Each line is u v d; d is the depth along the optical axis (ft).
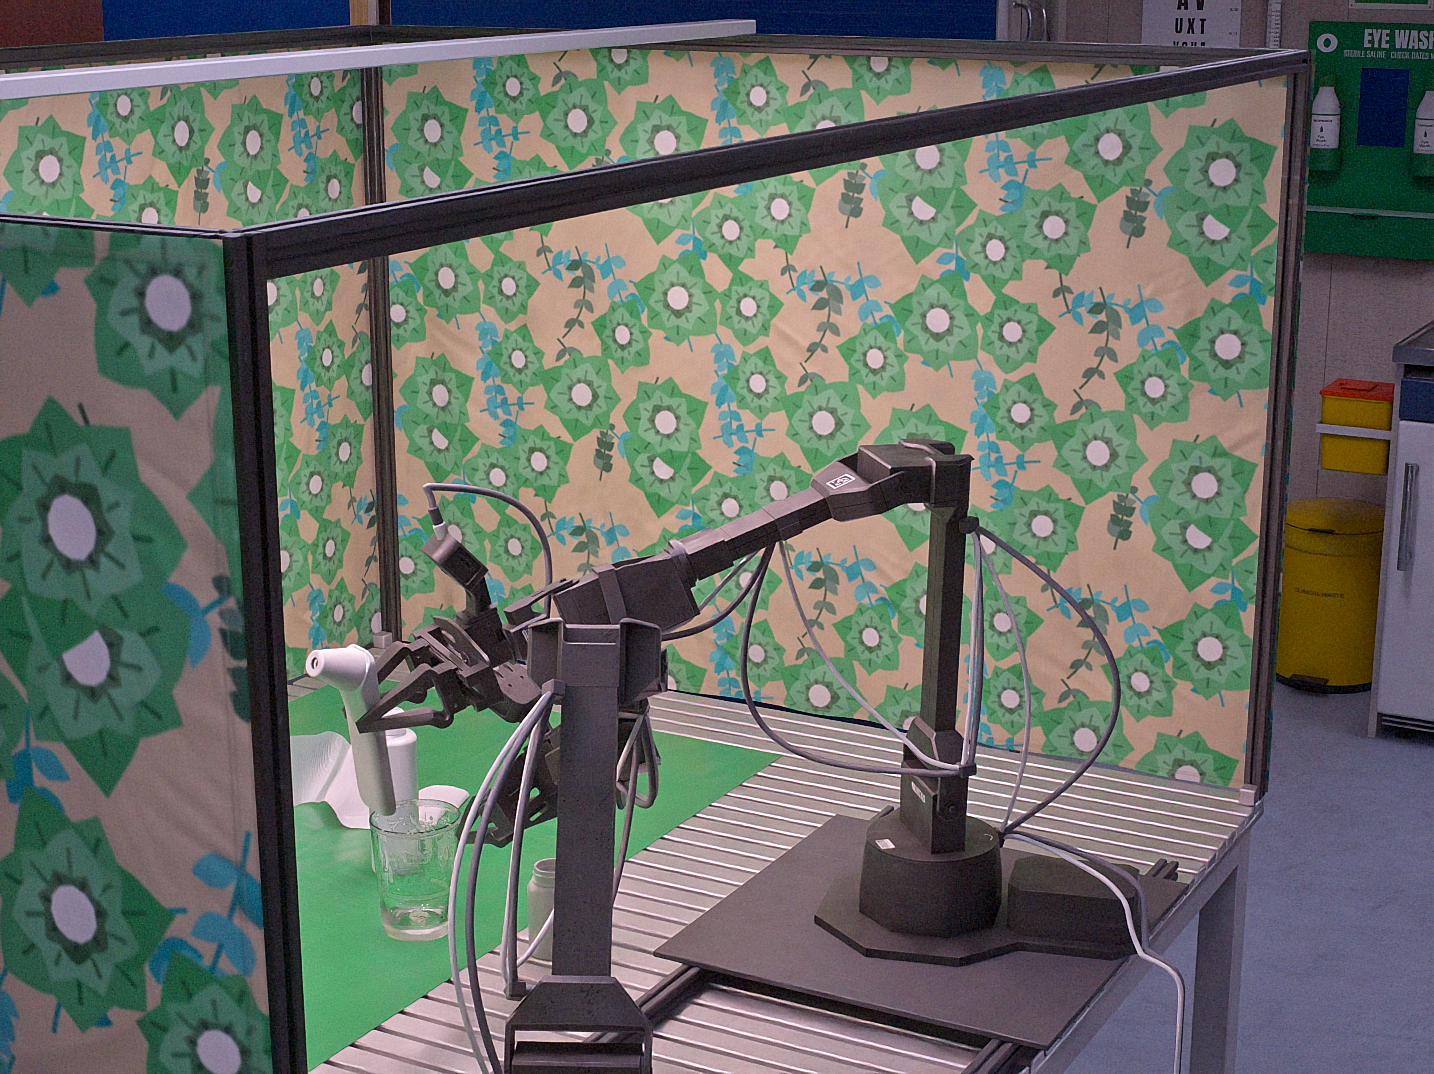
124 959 3.374
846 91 8.481
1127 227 8.076
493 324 9.477
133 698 3.242
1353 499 18.433
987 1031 6.337
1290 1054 12.346
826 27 11.434
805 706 9.159
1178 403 8.116
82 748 3.317
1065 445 8.388
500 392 9.539
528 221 3.620
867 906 6.987
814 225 8.657
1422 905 14.223
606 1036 6.346
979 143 8.271
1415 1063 12.240
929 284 8.493
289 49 9.027
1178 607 8.290
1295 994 13.041
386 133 9.507
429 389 9.715
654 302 9.062
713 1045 6.437
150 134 8.405
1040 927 6.844
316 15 21.279
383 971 6.884
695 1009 6.652
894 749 8.750
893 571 8.839
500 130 9.248
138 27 19.591
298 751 8.071
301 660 9.593
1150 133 7.953
